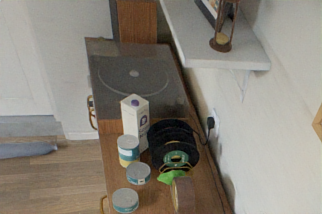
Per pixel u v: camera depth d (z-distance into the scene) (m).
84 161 2.097
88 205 1.931
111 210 1.135
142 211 1.164
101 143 1.287
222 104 1.233
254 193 1.075
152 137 1.195
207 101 1.402
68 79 1.845
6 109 2.091
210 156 1.401
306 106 0.727
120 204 1.118
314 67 0.680
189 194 1.090
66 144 2.135
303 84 0.725
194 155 1.236
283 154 0.856
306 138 0.746
